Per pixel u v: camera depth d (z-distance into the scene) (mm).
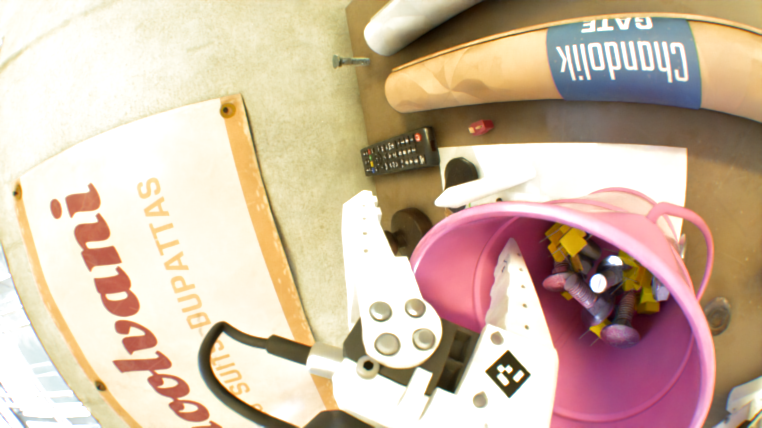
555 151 172
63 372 181
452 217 90
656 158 104
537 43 119
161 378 292
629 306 117
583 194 161
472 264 144
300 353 75
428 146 274
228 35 298
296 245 401
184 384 315
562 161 170
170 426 290
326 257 429
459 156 262
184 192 300
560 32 105
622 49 77
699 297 57
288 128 370
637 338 100
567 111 154
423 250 112
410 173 342
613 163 134
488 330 72
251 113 339
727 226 61
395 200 390
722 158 59
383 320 69
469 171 244
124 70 227
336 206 426
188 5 252
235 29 300
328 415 59
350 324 106
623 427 61
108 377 237
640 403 63
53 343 178
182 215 303
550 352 66
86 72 189
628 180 127
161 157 277
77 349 206
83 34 164
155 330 287
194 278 315
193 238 314
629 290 132
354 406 59
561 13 125
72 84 179
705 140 69
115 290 253
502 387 58
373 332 66
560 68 113
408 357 61
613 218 53
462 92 186
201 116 299
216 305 331
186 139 292
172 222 296
